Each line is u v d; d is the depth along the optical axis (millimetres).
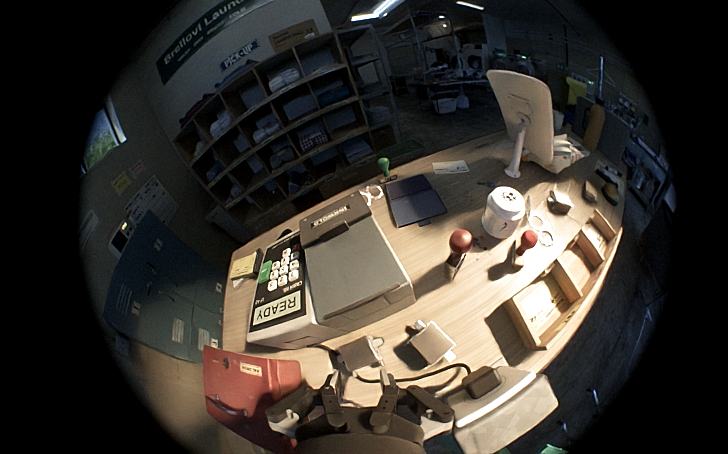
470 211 338
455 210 352
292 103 1335
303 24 633
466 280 253
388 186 443
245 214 1677
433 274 279
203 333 549
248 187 1406
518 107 237
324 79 1282
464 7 1897
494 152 448
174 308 428
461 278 258
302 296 193
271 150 1558
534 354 130
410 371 185
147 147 490
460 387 144
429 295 257
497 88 252
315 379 197
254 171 1630
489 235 290
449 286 256
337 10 1915
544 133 225
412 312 247
